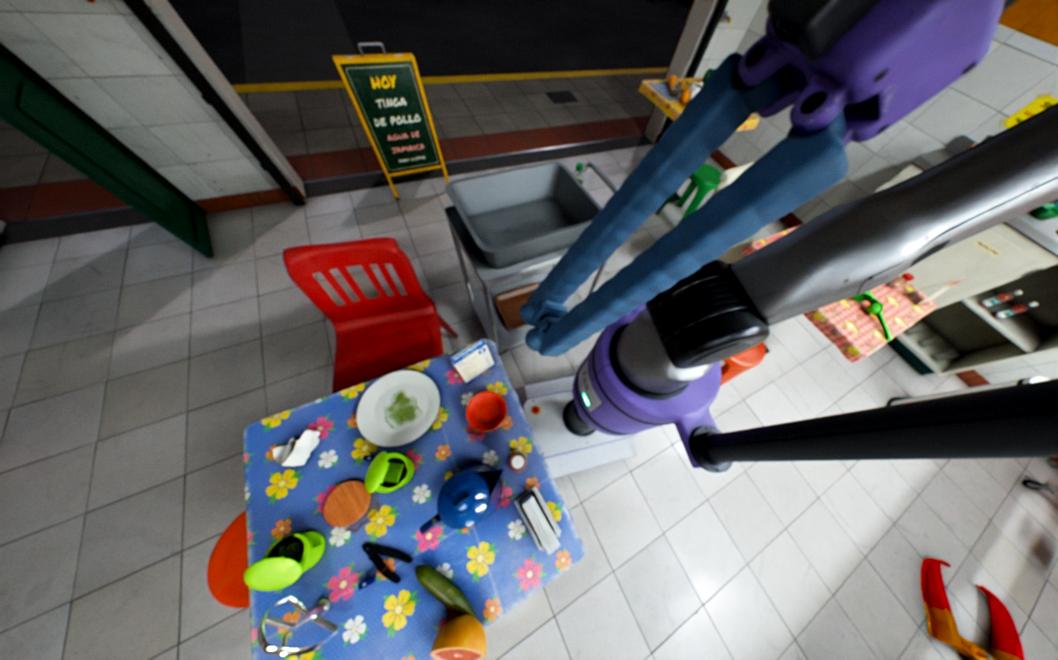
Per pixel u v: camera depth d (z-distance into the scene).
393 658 0.548
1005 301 1.800
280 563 0.508
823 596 1.329
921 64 0.110
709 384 0.578
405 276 1.062
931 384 2.042
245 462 0.661
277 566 0.505
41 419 1.230
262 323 1.566
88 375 1.333
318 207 2.016
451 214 1.104
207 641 1.002
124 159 1.435
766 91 0.158
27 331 1.384
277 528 0.614
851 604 1.330
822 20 0.106
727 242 0.172
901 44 0.103
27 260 1.547
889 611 1.338
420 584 0.604
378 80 1.664
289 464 0.645
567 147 2.846
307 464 0.676
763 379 1.858
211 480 1.214
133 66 1.284
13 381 1.280
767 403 1.777
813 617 1.285
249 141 1.610
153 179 1.570
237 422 1.328
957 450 0.218
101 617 0.993
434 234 2.050
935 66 0.112
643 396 0.543
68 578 1.025
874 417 0.267
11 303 1.433
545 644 1.119
